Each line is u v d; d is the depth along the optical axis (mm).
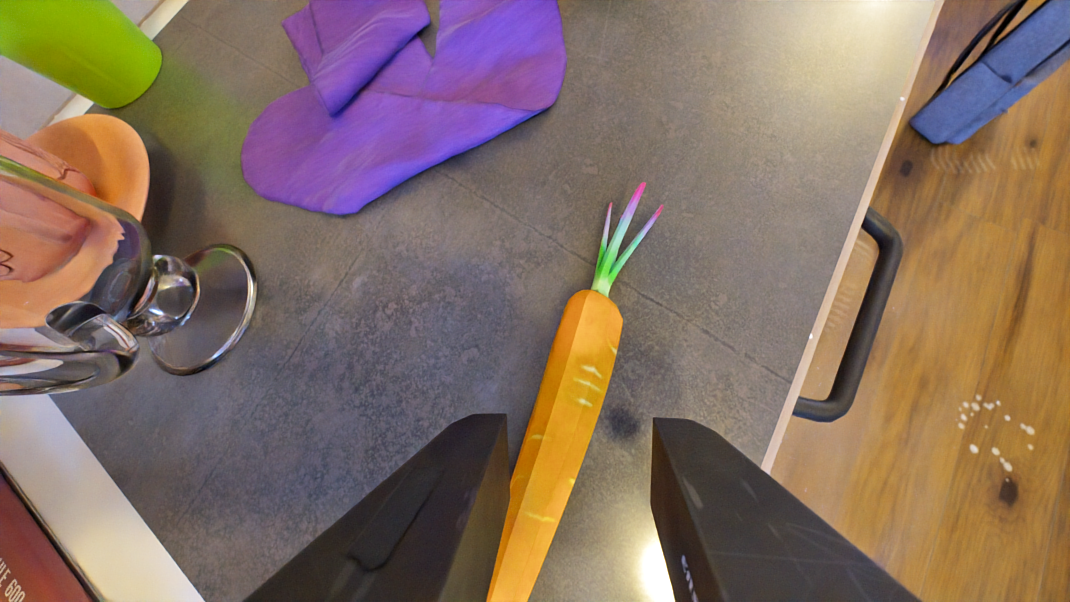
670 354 162
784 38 201
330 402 175
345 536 59
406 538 58
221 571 160
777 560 52
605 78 208
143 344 197
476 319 178
